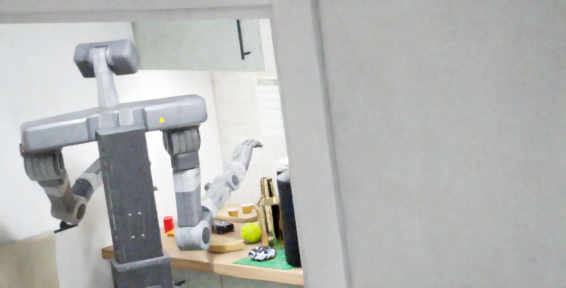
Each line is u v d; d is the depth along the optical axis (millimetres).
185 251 5242
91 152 5385
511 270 1712
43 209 5248
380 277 1844
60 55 5271
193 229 4853
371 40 1770
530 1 1615
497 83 1667
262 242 5229
